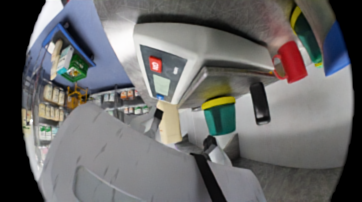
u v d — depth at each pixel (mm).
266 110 169
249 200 59
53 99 686
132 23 108
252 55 152
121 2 71
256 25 134
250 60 146
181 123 2513
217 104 243
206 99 272
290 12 74
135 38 103
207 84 154
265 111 171
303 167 165
